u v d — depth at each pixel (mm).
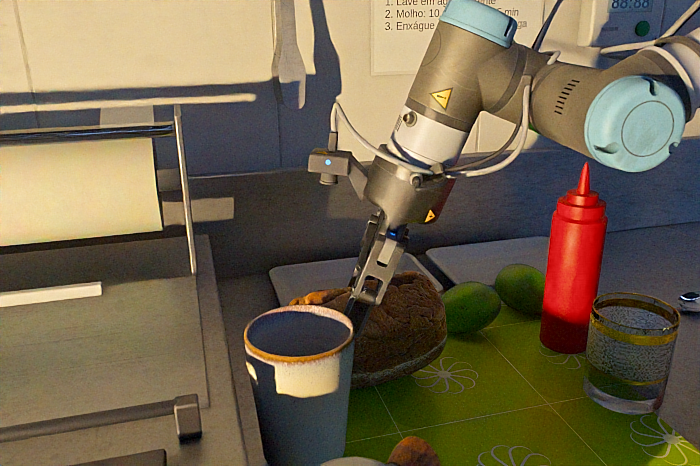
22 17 733
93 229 644
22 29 738
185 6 776
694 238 1019
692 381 641
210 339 541
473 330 719
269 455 513
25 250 804
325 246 916
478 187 951
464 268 904
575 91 453
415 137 524
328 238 913
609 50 532
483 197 959
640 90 405
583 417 586
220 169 856
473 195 953
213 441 416
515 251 952
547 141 979
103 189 622
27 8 731
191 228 648
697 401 609
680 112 414
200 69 806
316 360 462
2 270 685
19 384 470
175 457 402
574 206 636
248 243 882
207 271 677
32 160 610
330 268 883
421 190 483
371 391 628
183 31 785
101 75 777
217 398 461
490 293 711
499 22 492
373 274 520
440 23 512
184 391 459
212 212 853
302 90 784
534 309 755
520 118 515
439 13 861
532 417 586
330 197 892
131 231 666
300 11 814
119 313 575
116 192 626
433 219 552
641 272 895
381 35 849
